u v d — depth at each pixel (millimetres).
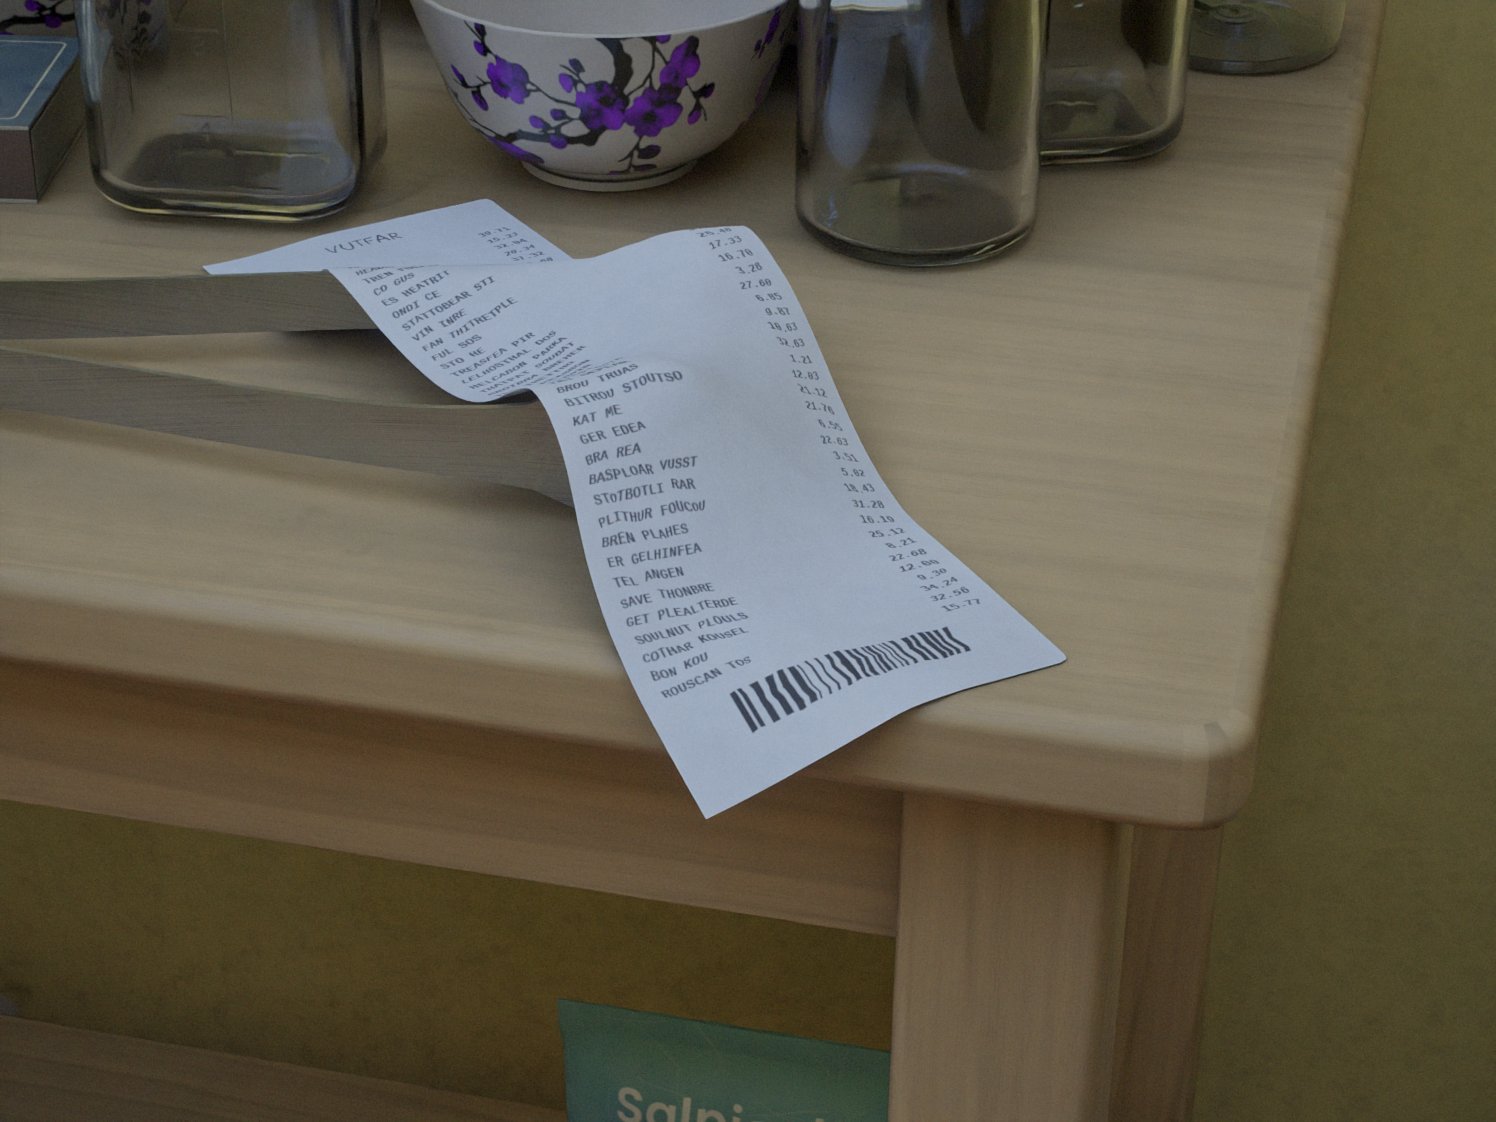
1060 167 754
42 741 651
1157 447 630
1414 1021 1240
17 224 722
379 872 1334
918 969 607
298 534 598
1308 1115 1276
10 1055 1295
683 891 629
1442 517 1126
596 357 607
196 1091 1276
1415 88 1049
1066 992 601
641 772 616
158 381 611
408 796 634
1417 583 1142
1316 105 789
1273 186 744
